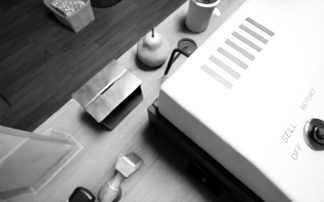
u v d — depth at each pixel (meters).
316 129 0.166
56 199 0.309
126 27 1.585
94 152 0.341
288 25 0.210
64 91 1.339
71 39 1.516
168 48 0.380
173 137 0.289
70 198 0.297
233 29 0.205
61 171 0.326
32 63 1.417
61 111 0.368
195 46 0.437
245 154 0.155
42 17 1.593
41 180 0.319
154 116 0.267
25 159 0.234
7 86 1.336
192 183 0.327
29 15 1.596
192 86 0.176
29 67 1.402
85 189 0.307
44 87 1.345
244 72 0.184
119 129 0.359
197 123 0.175
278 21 0.212
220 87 0.177
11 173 0.230
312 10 0.221
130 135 0.355
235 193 0.280
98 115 0.276
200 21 0.418
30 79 1.365
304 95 0.178
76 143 0.345
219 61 0.187
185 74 0.181
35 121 1.247
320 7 0.224
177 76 0.180
